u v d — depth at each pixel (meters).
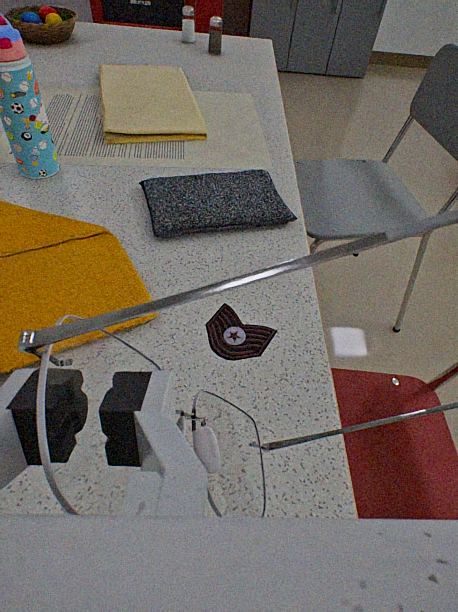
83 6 3.146
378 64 3.425
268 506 0.339
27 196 0.602
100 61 0.993
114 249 0.525
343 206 1.137
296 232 0.594
